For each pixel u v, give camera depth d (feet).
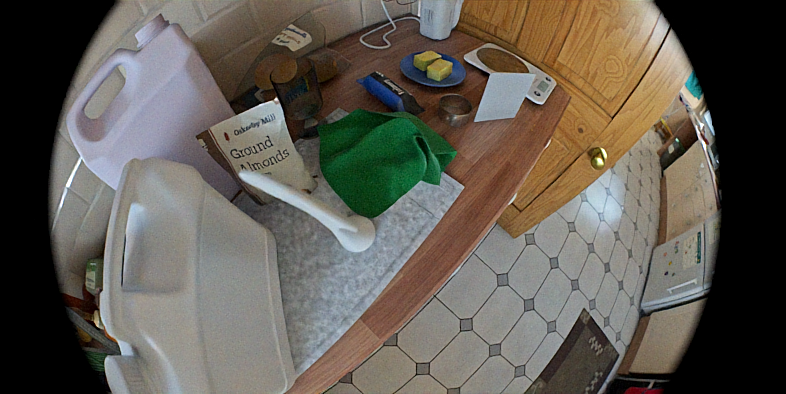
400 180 1.072
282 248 0.973
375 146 1.129
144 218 0.400
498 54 1.534
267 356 0.596
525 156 1.156
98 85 0.247
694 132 2.345
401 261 0.938
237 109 1.431
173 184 0.429
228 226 0.616
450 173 1.119
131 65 0.337
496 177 1.103
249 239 0.734
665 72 0.527
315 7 1.359
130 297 0.249
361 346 0.806
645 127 1.004
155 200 0.404
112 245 0.260
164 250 0.399
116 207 0.295
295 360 0.765
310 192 1.063
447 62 1.373
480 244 3.946
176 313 0.321
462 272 3.750
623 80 0.982
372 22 1.851
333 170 1.118
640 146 5.015
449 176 1.097
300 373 0.740
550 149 2.194
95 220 0.784
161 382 0.223
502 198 1.053
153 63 0.402
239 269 0.624
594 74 1.208
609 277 3.365
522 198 3.119
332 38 1.720
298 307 0.864
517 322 3.291
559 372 2.698
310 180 1.007
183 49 0.471
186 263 0.401
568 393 2.422
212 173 0.877
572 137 1.833
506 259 3.791
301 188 0.997
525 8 1.290
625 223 3.848
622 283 3.236
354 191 1.074
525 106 1.338
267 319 0.696
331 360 0.780
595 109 1.411
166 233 0.417
